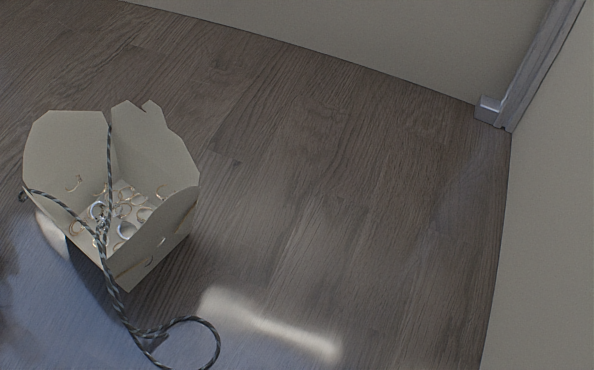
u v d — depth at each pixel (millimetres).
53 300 421
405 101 636
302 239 495
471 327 452
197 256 470
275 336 430
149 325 422
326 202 525
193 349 414
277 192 526
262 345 424
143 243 388
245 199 517
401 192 544
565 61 470
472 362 430
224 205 509
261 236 492
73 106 573
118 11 705
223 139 563
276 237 493
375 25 610
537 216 428
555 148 435
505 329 403
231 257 474
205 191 517
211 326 425
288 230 499
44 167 416
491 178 572
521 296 397
